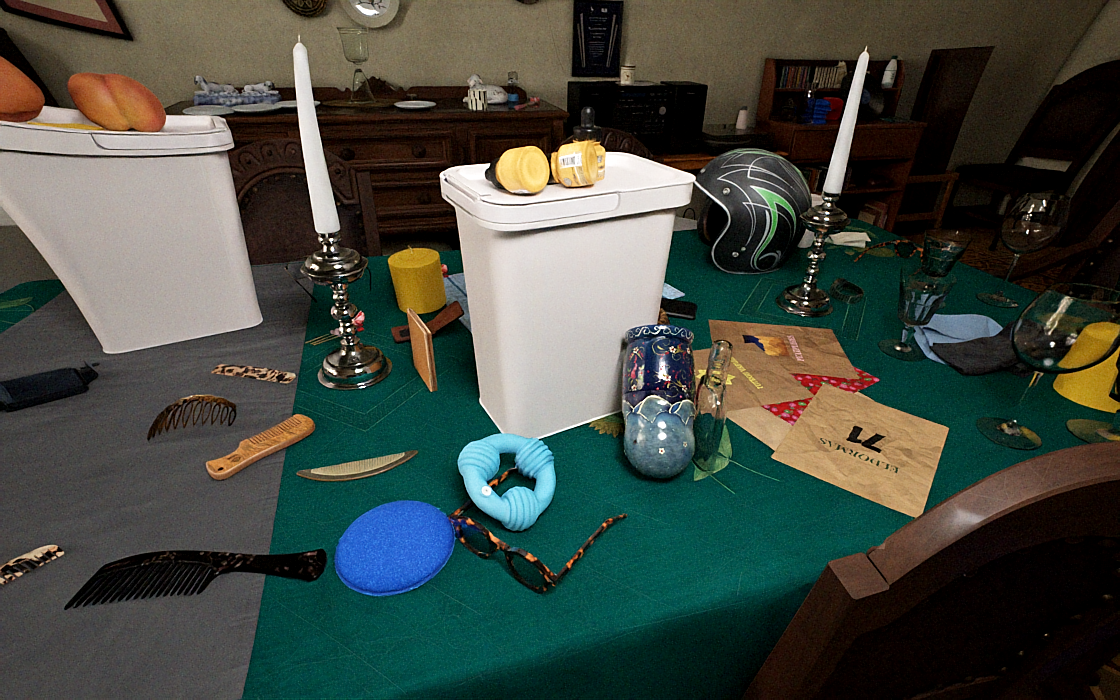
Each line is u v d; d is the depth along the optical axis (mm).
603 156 742
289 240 1459
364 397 882
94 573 604
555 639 545
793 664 501
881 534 663
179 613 561
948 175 3707
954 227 4221
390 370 943
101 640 545
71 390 866
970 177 3857
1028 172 3660
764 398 901
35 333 1024
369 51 2586
